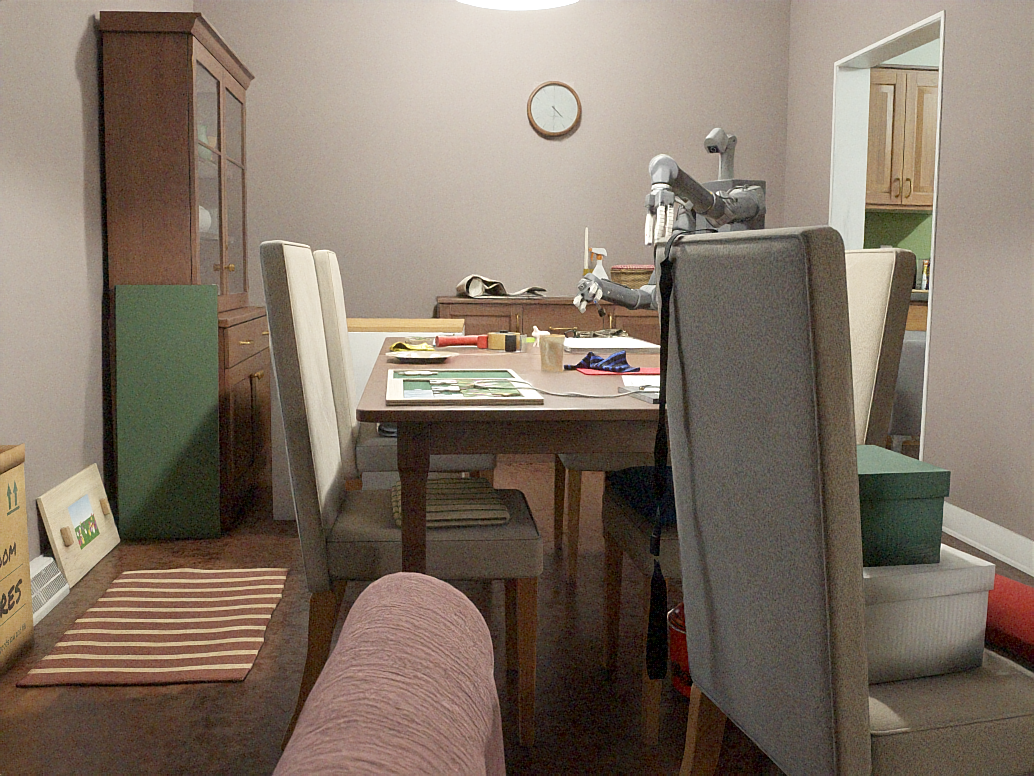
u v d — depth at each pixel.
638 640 2.687
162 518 3.630
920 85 5.237
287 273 1.922
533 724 2.076
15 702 2.238
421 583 0.733
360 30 5.231
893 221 5.653
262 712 2.221
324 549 1.990
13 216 2.824
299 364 1.943
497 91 5.342
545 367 2.577
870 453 1.421
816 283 1.068
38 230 3.019
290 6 5.180
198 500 3.642
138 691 2.317
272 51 5.199
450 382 2.122
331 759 0.457
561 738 2.116
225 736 2.102
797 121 5.370
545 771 1.974
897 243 5.671
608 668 2.484
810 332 1.081
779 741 1.284
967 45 3.676
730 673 1.410
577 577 3.237
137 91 3.573
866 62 4.727
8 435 2.791
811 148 5.183
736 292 1.227
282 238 5.321
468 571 2.015
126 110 3.577
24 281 2.910
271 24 5.182
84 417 3.455
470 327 5.014
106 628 2.697
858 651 1.137
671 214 2.983
